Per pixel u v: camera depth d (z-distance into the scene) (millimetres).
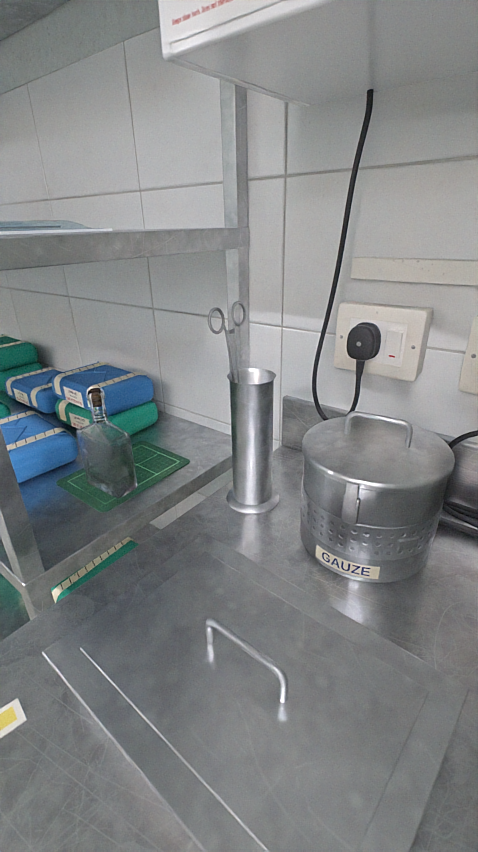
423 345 503
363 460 412
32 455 662
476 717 322
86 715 330
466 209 446
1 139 926
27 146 877
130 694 294
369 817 230
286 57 355
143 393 799
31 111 830
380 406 591
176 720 278
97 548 550
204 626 342
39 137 842
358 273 532
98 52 675
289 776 248
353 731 269
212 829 228
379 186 490
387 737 265
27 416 779
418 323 489
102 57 673
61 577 516
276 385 694
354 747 261
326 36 317
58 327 1066
